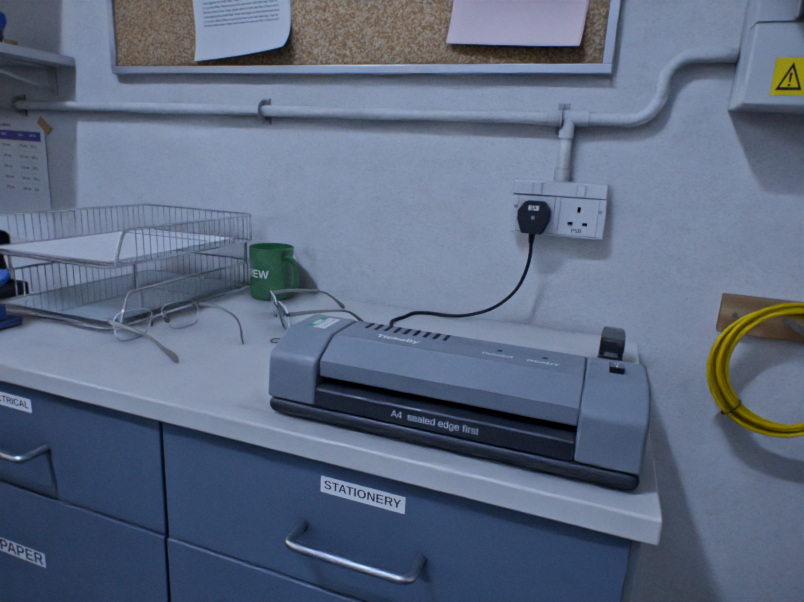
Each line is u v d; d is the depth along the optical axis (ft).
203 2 3.423
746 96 2.344
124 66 3.710
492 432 1.618
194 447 1.984
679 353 2.953
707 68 2.640
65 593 2.420
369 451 1.692
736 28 2.568
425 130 3.166
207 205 3.788
